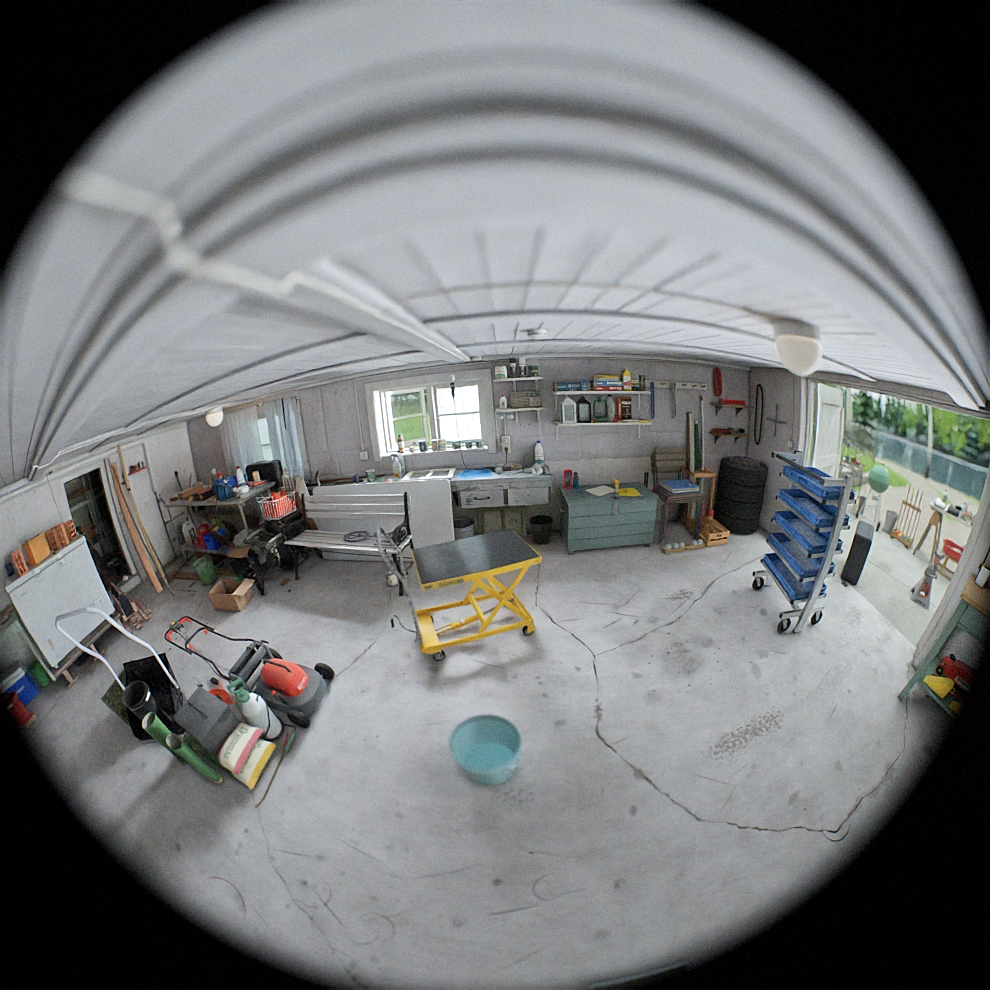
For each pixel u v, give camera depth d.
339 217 0.245
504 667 1.802
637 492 2.990
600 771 1.006
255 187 0.157
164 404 1.325
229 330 0.661
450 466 3.458
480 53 0.063
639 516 2.896
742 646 1.485
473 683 1.690
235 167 0.123
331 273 0.474
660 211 0.244
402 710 1.486
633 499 2.835
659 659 1.634
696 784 0.743
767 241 0.212
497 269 0.671
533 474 3.052
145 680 0.974
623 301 0.949
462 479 3.102
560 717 1.384
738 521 2.835
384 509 2.895
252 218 0.201
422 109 0.134
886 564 1.280
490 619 1.937
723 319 0.959
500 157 0.189
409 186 0.217
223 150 0.088
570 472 3.229
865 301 0.178
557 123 0.138
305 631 2.111
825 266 0.179
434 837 0.726
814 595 1.239
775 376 2.381
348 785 0.953
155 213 0.098
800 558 1.494
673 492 2.809
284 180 0.161
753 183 0.126
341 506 2.979
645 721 1.228
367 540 2.779
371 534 2.901
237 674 1.356
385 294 0.763
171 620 1.879
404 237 0.339
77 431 0.656
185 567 2.898
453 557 1.954
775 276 0.398
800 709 0.795
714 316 0.943
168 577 2.524
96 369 0.259
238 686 1.294
